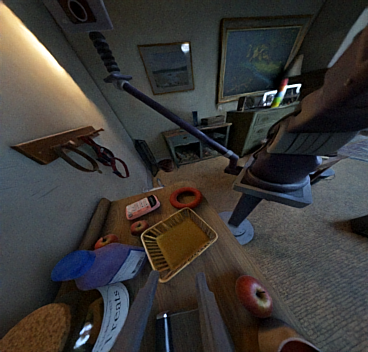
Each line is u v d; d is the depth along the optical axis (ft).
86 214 1.297
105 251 0.609
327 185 4.121
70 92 2.146
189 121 6.113
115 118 4.620
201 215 1.262
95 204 1.498
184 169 6.598
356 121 0.349
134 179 3.501
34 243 0.790
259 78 5.462
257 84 5.645
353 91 0.253
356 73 0.235
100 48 0.784
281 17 4.056
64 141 1.394
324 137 0.475
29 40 1.682
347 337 1.646
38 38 1.925
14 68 1.241
